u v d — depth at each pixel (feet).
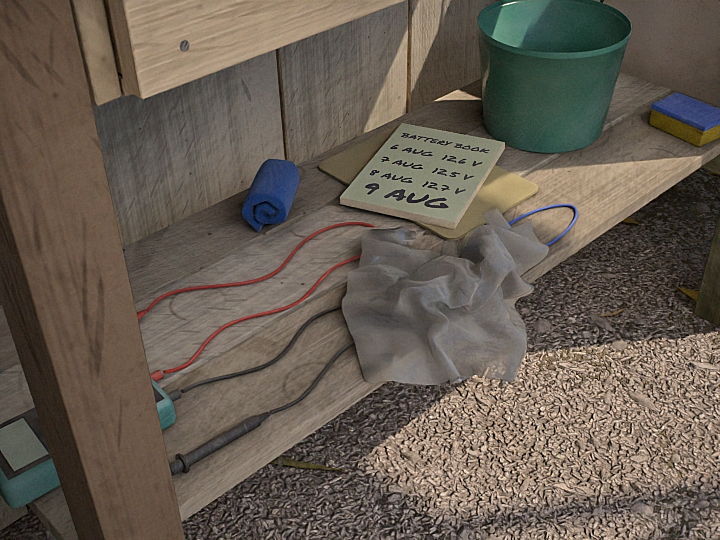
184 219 3.869
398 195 3.882
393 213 3.816
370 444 4.315
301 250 3.677
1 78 1.514
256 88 4.208
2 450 2.695
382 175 4.014
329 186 4.060
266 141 4.393
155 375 3.014
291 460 4.234
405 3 4.649
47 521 2.646
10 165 1.593
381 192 3.903
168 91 3.878
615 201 3.919
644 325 4.958
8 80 1.524
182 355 3.192
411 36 4.789
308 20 1.845
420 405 4.511
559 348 4.823
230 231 3.793
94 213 1.757
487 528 3.919
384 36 4.647
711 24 4.532
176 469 2.731
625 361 4.735
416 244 3.694
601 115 4.225
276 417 2.948
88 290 1.826
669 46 4.753
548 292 5.200
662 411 4.449
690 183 6.095
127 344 1.959
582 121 4.157
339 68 4.523
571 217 3.828
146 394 2.063
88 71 1.662
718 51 4.565
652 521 3.935
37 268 1.722
